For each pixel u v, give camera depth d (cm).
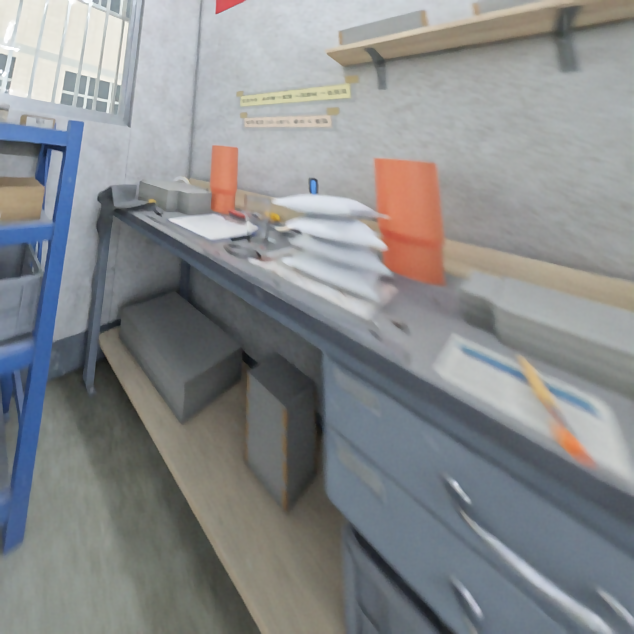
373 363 38.3
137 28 158.3
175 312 119.8
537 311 44.0
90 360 110.5
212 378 91.7
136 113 148.1
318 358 95.7
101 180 131.6
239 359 101.6
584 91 62.8
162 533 69.8
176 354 95.2
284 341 105.8
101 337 114.7
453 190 76.7
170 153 160.7
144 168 148.0
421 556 33.7
